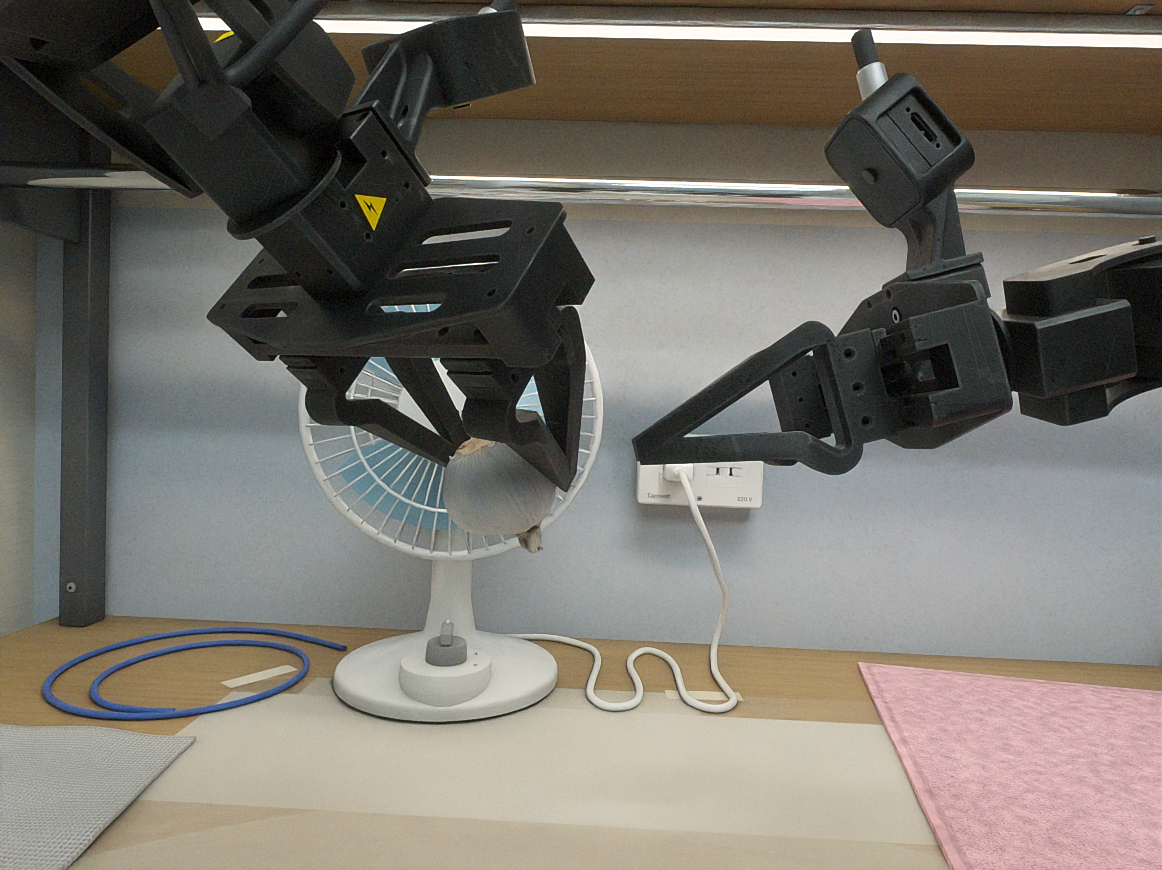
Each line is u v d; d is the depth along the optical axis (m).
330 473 0.777
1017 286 0.283
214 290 0.775
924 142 0.282
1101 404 0.275
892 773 0.496
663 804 0.446
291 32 0.182
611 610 0.770
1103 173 0.737
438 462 0.322
